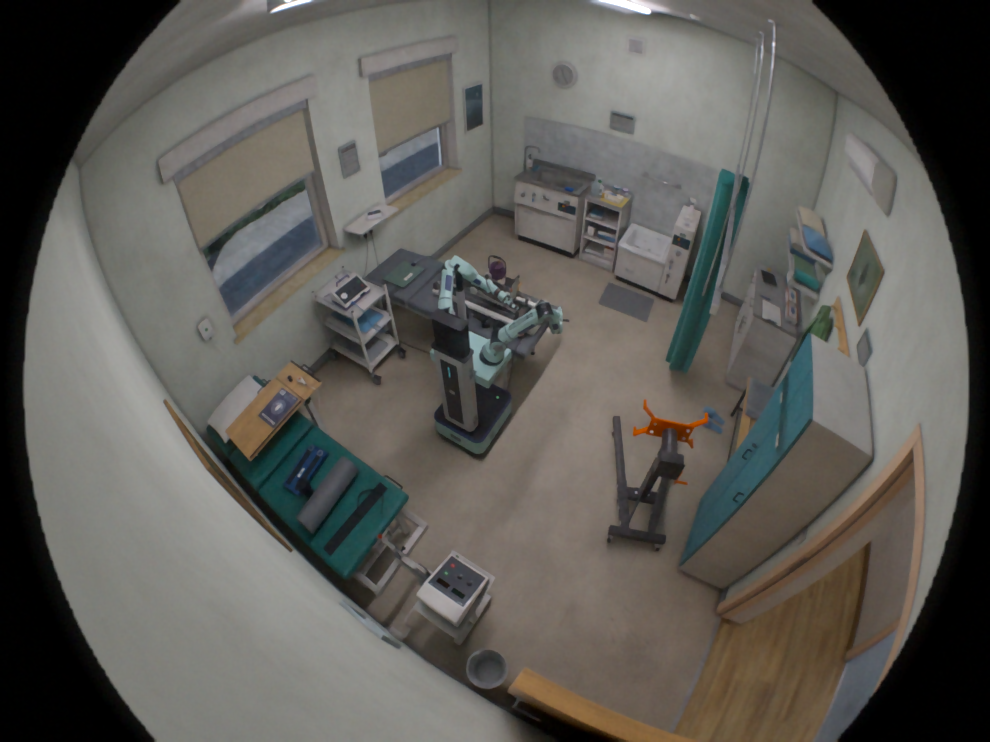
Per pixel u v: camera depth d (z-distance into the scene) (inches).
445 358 107.22
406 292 147.86
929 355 32.13
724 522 82.21
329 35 93.18
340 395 150.20
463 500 124.02
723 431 136.15
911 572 21.80
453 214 200.82
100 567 3.46
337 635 23.26
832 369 59.76
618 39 129.80
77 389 7.42
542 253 204.78
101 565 3.55
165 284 85.48
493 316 135.79
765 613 93.42
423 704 20.87
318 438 108.24
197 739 2.39
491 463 131.93
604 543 113.93
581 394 148.45
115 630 2.59
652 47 124.48
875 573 81.63
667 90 135.10
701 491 122.18
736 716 74.34
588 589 105.59
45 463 2.75
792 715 67.20
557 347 163.19
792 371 70.65
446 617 77.51
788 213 135.93
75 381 7.50
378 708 12.65
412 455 134.08
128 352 37.13
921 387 34.20
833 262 94.28
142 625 3.70
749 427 116.46
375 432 139.80
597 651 94.22
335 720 8.01
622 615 100.05
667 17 110.08
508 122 188.42
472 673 89.00
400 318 175.97
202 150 77.23
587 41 137.65
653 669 89.12
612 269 194.69
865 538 47.98
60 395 5.28
